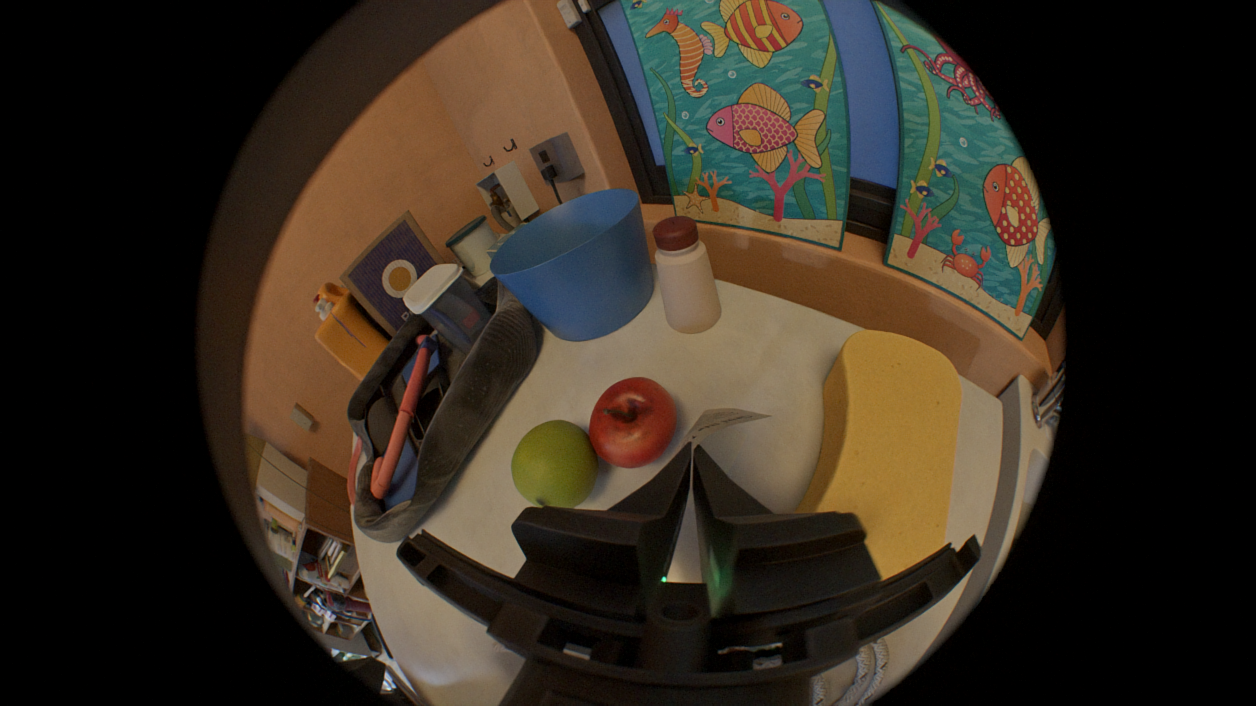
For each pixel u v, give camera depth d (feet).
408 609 0.369
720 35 0.551
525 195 2.355
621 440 0.519
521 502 0.645
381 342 1.424
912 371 0.353
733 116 0.856
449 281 0.960
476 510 0.654
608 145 1.512
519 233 1.080
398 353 1.375
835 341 0.658
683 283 0.731
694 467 0.308
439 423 0.676
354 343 1.231
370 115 1.238
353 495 0.798
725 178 1.129
